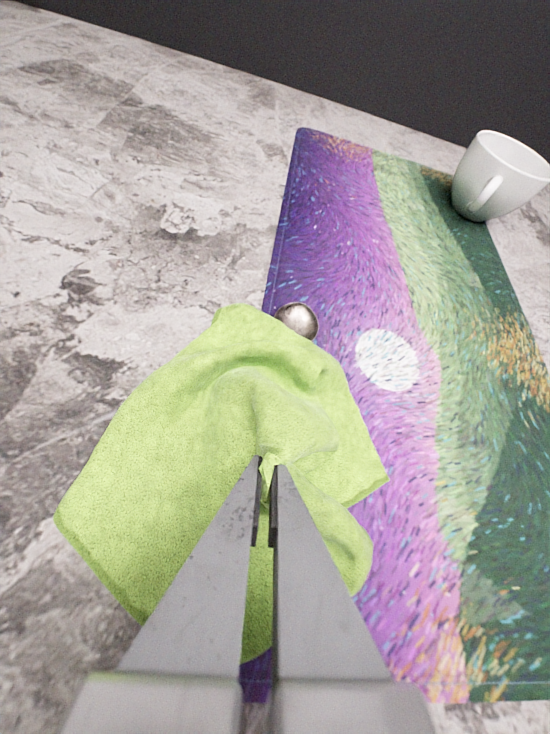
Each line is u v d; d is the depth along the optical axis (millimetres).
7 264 181
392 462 171
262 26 376
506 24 347
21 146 237
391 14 353
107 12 378
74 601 114
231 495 87
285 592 62
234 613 57
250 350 149
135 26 388
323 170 323
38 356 158
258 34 383
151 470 139
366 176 340
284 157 323
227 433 136
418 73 400
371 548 141
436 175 388
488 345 242
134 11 375
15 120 251
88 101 292
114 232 213
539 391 229
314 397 167
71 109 278
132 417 140
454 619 139
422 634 133
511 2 331
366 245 272
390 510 158
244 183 281
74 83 303
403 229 301
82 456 139
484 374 224
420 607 138
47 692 101
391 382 200
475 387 216
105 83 317
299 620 57
